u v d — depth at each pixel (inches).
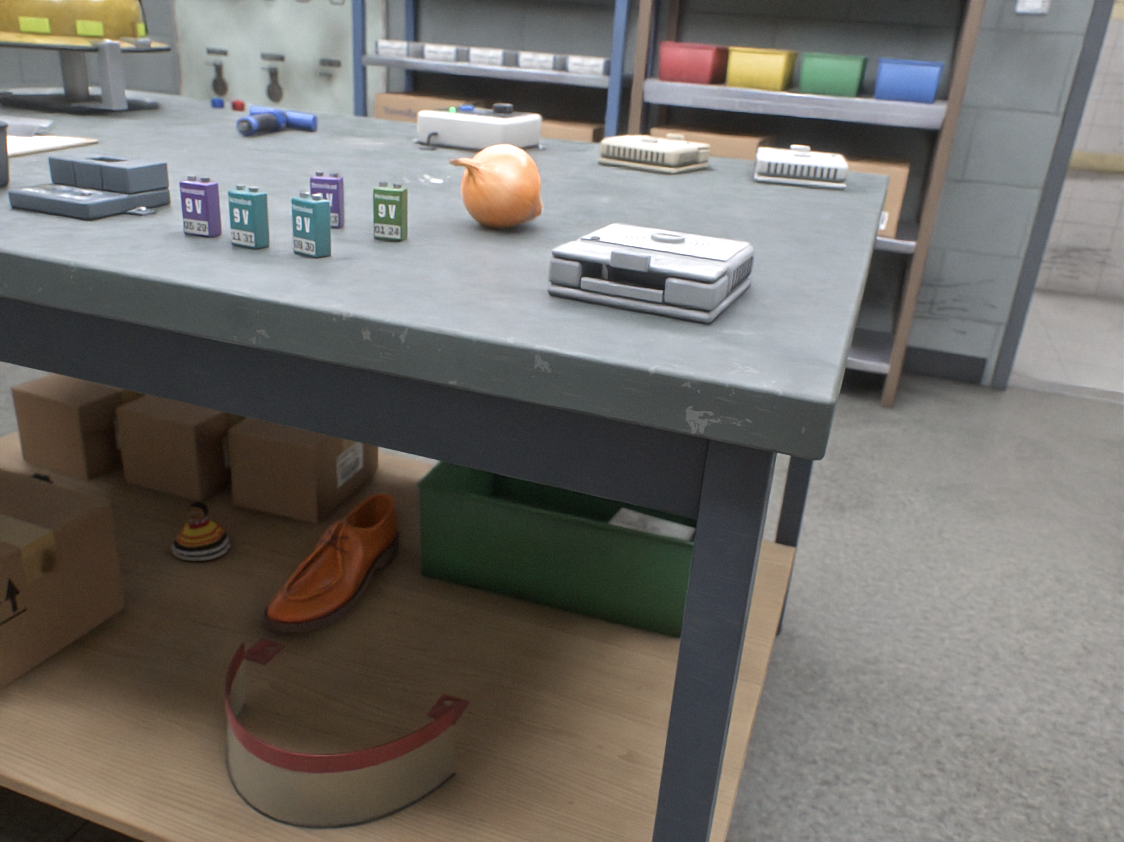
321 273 27.25
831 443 103.37
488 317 24.34
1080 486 97.35
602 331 23.89
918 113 102.24
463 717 47.30
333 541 56.19
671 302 25.22
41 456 68.73
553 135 118.70
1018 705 63.60
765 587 60.53
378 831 40.37
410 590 57.43
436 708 43.29
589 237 27.67
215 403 28.13
